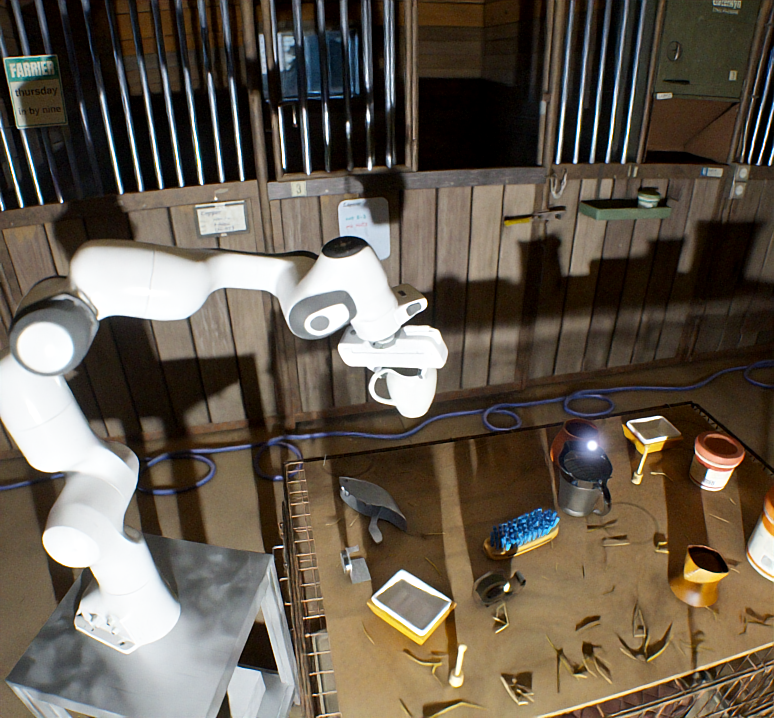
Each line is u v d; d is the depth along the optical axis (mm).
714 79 2305
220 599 1081
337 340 2552
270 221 2199
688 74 2270
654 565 984
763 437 2530
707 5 2118
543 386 3023
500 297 2618
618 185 2504
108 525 810
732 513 1086
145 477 2433
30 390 711
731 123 2460
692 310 3003
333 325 851
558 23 2005
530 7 4178
